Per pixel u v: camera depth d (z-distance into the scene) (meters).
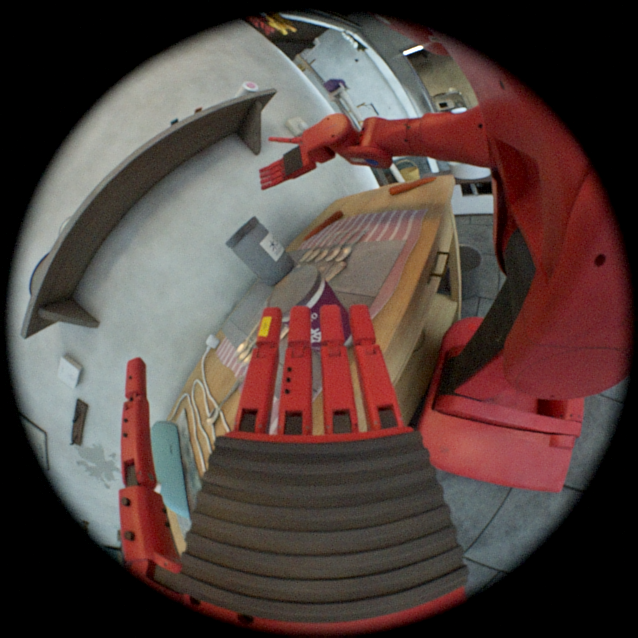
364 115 1.654
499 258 0.198
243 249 0.414
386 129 0.193
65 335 0.211
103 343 0.327
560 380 0.067
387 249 0.322
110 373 0.348
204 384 0.419
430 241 0.274
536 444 0.189
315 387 0.238
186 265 0.488
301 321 0.115
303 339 0.107
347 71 0.988
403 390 0.688
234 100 0.230
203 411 0.363
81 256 0.195
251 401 0.076
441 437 0.381
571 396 0.063
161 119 0.220
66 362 0.202
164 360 0.491
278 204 0.640
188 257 0.486
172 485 0.204
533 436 0.208
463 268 0.949
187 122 0.196
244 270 0.628
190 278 0.508
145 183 0.275
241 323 0.492
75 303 0.228
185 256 0.478
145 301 0.419
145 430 0.056
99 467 0.248
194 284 0.522
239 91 0.229
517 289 0.120
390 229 0.361
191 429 0.351
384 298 0.263
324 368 0.092
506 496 0.271
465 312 0.875
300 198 0.693
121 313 0.365
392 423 0.068
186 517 0.162
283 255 0.475
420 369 0.696
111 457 0.309
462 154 0.130
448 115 0.105
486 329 0.236
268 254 0.443
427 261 0.261
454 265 0.602
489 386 0.250
